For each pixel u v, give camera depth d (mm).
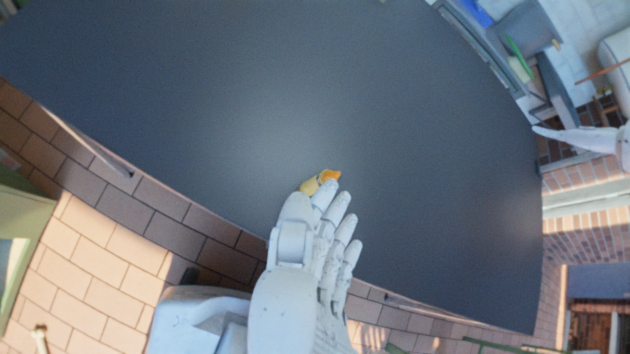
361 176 329
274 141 287
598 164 899
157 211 788
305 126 310
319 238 164
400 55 448
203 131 253
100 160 726
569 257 1974
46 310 509
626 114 620
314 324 59
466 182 441
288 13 350
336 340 112
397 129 383
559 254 2013
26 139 588
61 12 193
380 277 304
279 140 290
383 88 395
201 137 251
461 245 392
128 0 239
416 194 367
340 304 161
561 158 1105
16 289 450
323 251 159
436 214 378
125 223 726
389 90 401
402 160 371
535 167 693
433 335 1180
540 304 1948
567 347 2223
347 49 383
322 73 345
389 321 1081
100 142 200
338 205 185
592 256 1732
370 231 314
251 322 58
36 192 507
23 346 424
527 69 795
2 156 496
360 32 413
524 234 536
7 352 384
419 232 352
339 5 411
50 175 621
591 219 1372
